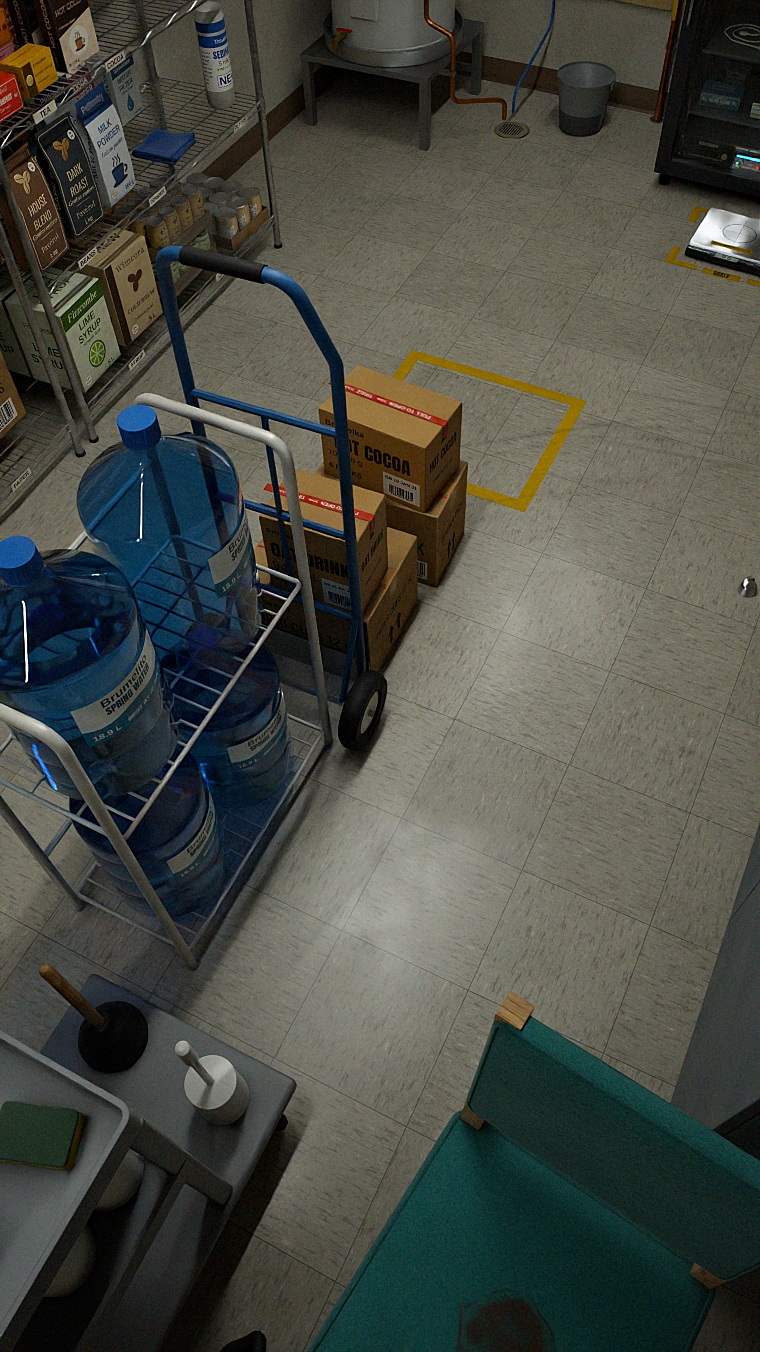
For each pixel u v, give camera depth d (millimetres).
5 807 1786
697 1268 1345
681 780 2355
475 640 2604
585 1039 2022
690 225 3679
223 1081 1706
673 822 2293
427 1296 1363
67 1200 1115
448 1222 1412
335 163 3993
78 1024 1907
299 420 1826
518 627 2625
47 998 2097
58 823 2333
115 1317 1625
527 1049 1152
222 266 1536
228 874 2250
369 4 3679
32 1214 1107
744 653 2559
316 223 3742
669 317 3361
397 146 4058
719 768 2370
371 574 2288
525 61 4248
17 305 2805
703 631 2602
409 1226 1413
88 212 2752
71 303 2801
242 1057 1866
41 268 2651
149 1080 1845
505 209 3765
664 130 3639
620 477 2930
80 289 2838
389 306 3431
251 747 2074
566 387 3165
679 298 3421
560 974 2100
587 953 2124
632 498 2880
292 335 3353
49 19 2371
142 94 3333
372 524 2167
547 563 2748
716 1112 1409
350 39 3847
